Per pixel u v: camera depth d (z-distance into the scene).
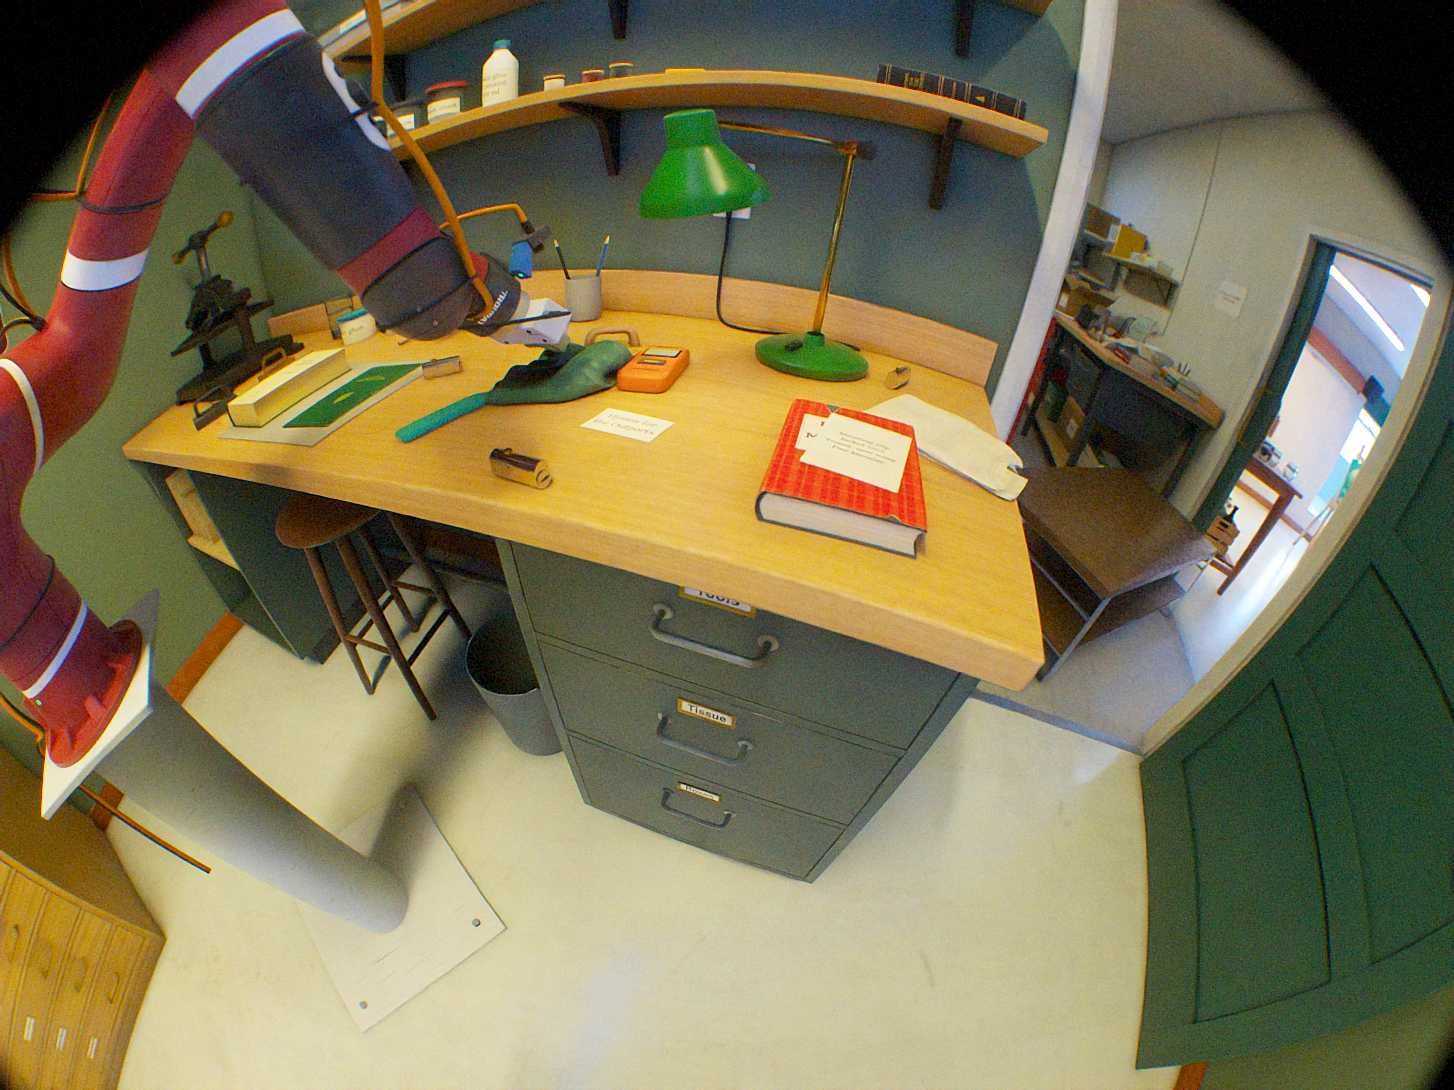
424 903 0.964
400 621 1.491
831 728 0.576
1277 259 0.727
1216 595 2.043
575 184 0.685
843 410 0.519
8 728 0.399
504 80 0.422
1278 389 1.011
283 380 0.588
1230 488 1.451
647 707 0.676
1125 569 1.247
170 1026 0.545
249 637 1.395
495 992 0.877
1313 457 2.746
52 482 0.464
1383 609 0.405
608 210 0.724
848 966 0.974
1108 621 1.507
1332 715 0.545
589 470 0.461
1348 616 0.521
